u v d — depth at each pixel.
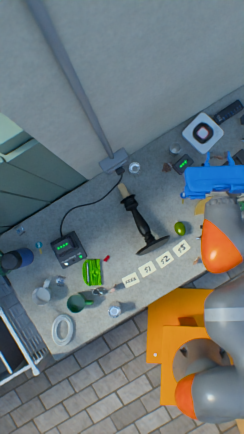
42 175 1.547
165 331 2.095
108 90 1.077
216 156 2.086
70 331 2.133
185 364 1.962
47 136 1.141
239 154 2.105
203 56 1.272
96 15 0.705
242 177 1.424
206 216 1.404
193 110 1.997
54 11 0.627
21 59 0.700
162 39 0.965
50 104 0.947
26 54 0.694
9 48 0.650
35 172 1.452
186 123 2.133
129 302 2.141
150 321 2.922
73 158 1.536
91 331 2.149
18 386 2.974
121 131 1.569
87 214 2.153
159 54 1.044
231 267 1.370
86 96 0.990
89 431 2.948
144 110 1.473
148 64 1.066
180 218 2.132
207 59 1.327
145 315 2.936
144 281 2.139
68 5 0.633
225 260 1.348
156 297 2.136
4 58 0.668
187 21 0.950
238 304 1.311
